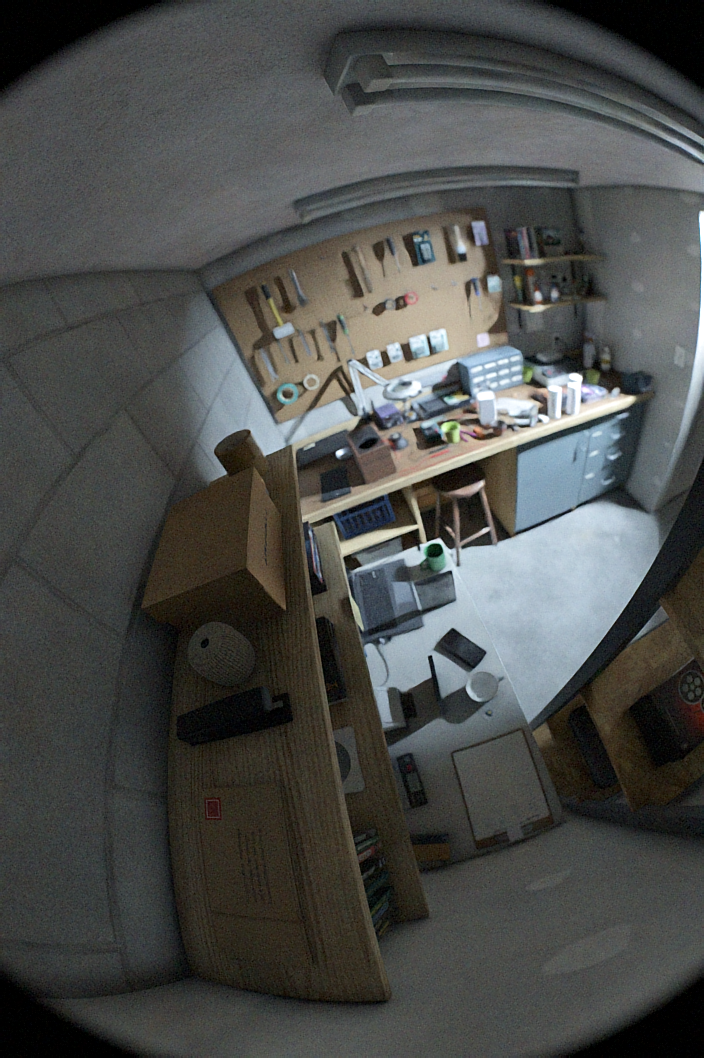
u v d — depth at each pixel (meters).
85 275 0.429
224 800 0.282
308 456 1.903
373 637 1.154
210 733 0.345
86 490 0.393
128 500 0.487
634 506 1.928
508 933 0.175
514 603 1.857
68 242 0.264
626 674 0.465
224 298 1.352
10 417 0.264
